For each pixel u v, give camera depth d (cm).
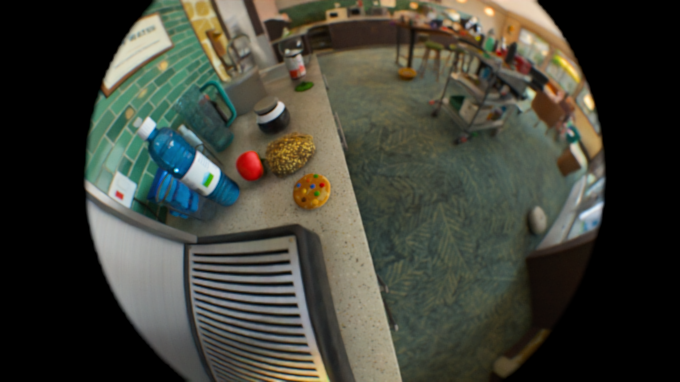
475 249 85.1
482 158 123.4
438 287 78.1
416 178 123.3
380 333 14.1
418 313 71.1
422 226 103.0
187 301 10.2
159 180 17.3
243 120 43.6
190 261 14.2
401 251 96.6
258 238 15.5
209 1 30.4
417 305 74.5
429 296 76.1
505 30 202.6
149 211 21.2
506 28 191.1
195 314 9.6
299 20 254.8
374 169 132.8
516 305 45.0
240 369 5.9
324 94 43.1
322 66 274.9
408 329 65.8
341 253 21.2
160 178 17.6
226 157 35.4
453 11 220.6
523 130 135.7
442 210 106.3
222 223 25.5
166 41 17.4
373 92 195.6
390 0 225.9
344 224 23.4
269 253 18.1
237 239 15.5
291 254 14.6
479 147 130.6
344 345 13.5
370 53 297.0
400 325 68.6
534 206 83.6
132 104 13.2
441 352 47.7
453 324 59.2
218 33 47.7
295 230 15.4
